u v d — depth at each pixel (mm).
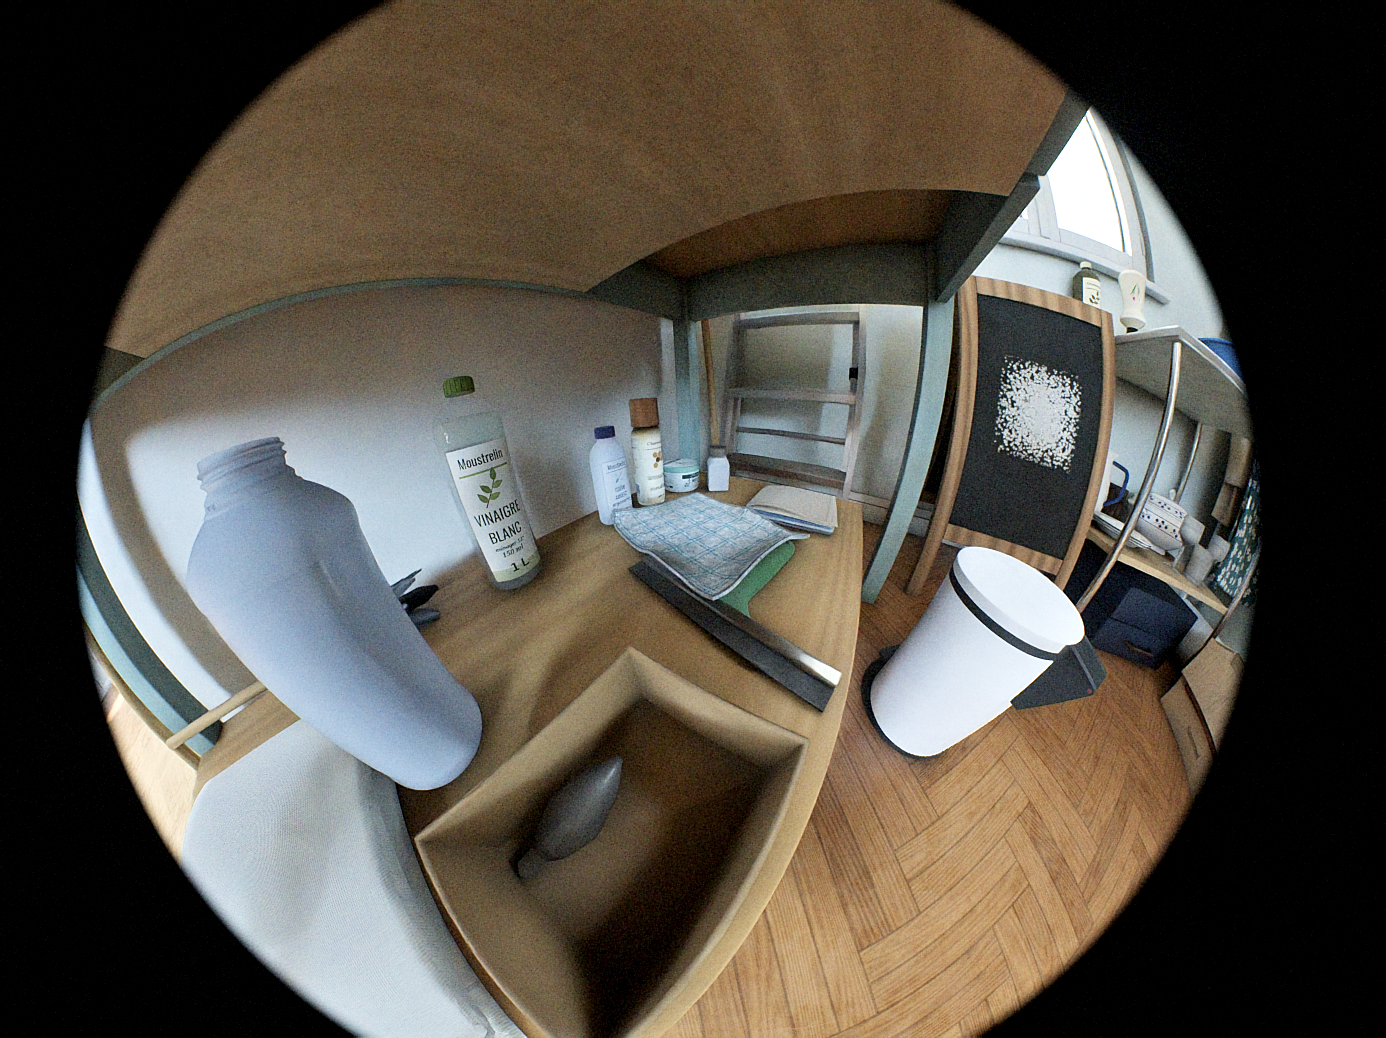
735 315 645
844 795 188
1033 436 223
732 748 123
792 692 157
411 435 241
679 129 57
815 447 854
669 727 144
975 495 340
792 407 846
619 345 470
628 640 219
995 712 116
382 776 76
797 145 57
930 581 495
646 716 152
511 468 253
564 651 207
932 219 112
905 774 181
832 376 704
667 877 64
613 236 173
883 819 145
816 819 173
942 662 174
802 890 105
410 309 179
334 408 149
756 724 94
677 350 533
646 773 117
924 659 201
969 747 166
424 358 221
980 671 130
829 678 155
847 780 204
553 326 350
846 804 178
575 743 110
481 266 166
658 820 92
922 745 183
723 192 115
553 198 105
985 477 318
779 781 78
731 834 82
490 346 286
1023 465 251
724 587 248
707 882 61
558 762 101
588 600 269
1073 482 167
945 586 199
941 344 222
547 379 379
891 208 129
